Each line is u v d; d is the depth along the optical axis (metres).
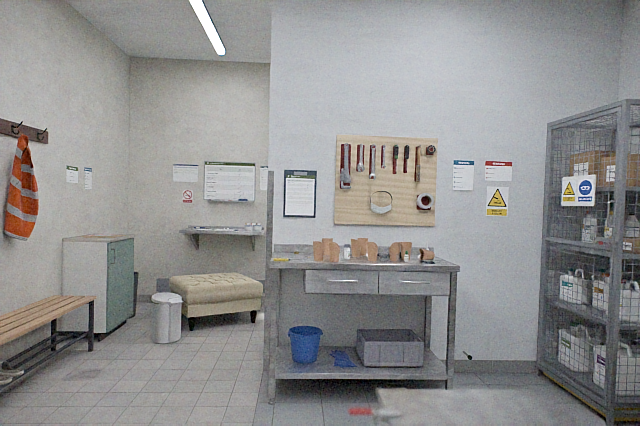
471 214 3.374
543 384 3.228
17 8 3.170
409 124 3.322
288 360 3.003
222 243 5.408
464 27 3.318
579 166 3.174
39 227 3.505
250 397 2.875
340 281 2.733
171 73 5.300
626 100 2.551
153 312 3.892
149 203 5.341
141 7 3.896
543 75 3.365
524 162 3.382
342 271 2.772
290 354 3.121
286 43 3.248
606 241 2.673
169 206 5.356
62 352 3.604
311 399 2.870
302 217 3.302
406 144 3.304
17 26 3.175
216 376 3.199
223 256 5.415
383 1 3.277
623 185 2.569
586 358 2.849
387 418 1.175
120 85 5.010
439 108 3.330
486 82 3.343
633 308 2.680
